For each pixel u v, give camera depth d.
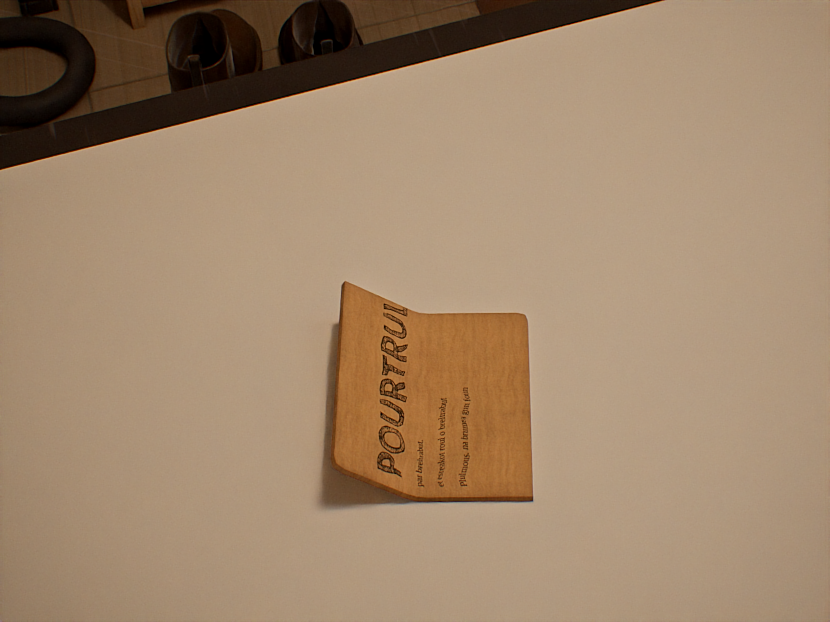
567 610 0.796
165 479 0.855
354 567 0.817
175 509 0.843
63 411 0.885
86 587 0.816
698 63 1.036
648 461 0.849
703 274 0.926
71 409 0.886
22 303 0.935
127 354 0.908
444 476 0.843
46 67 2.193
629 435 0.859
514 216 0.960
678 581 0.804
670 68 1.034
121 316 0.926
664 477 0.842
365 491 0.845
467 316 0.909
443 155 0.995
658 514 0.828
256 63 2.156
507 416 0.865
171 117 1.030
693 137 0.995
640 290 0.921
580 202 0.965
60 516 0.843
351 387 0.853
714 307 0.911
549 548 0.819
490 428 0.861
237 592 0.811
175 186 0.988
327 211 0.970
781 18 1.059
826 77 1.022
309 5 1.973
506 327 0.903
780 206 0.956
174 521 0.838
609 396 0.876
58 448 0.870
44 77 2.181
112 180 0.993
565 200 0.967
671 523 0.825
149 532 0.835
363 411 0.848
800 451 0.849
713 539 0.818
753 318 0.905
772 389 0.874
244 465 0.858
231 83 1.048
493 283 0.929
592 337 0.901
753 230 0.945
